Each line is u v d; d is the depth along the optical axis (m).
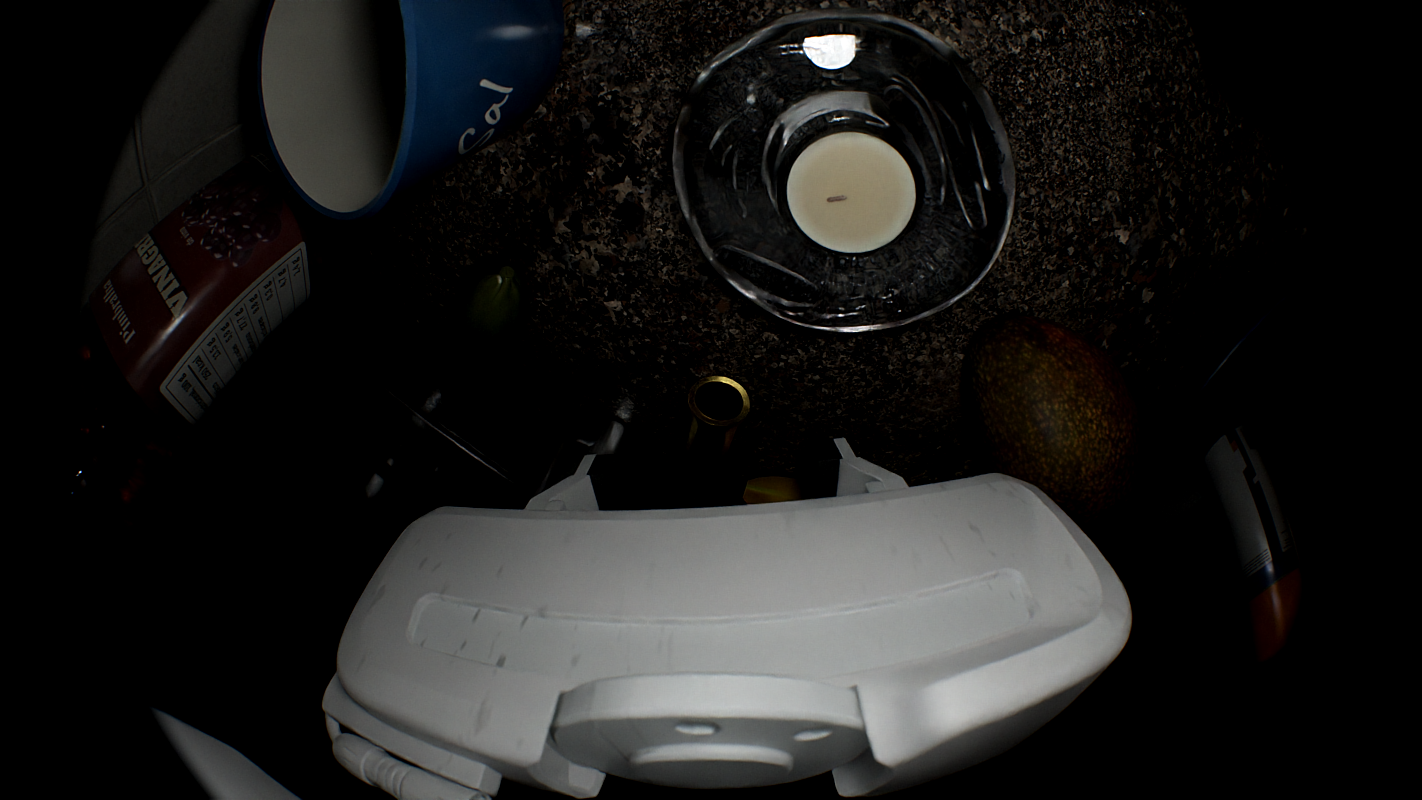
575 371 0.220
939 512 0.089
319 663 0.570
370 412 0.356
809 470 0.152
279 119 0.057
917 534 0.084
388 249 0.178
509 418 0.280
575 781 0.058
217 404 0.179
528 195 0.143
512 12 0.064
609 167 0.129
